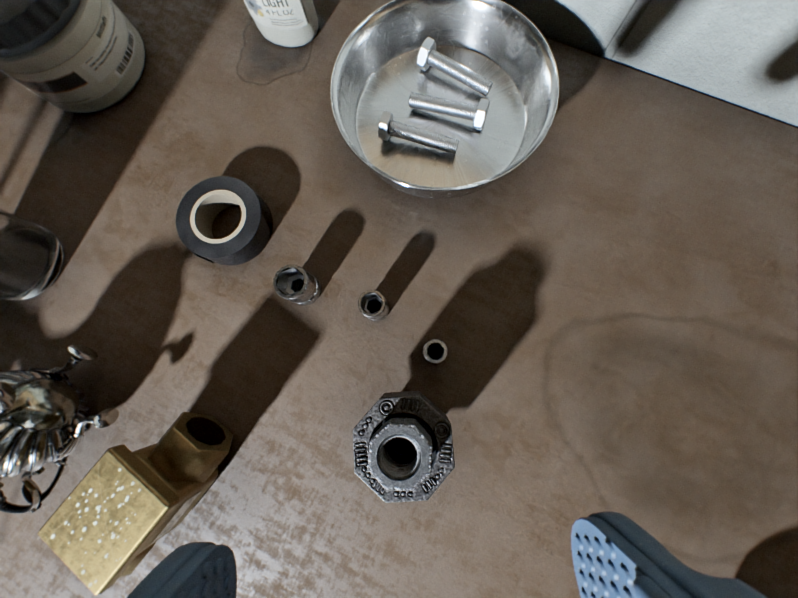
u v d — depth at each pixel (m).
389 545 0.203
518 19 0.209
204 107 0.254
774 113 0.233
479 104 0.211
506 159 0.225
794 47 0.197
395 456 0.172
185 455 0.178
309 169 0.243
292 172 0.243
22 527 0.214
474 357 0.218
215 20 0.266
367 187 0.239
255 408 0.219
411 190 0.210
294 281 0.219
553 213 0.230
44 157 0.254
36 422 0.178
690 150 0.233
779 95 0.222
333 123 0.248
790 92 0.218
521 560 0.199
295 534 0.206
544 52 0.205
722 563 0.194
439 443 0.163
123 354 0.228
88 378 0.226
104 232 0.242
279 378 0.221
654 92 0.241
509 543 0.200
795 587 0.191
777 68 0.209
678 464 0.203
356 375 0.219
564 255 0.225
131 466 0.164
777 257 0.219
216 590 0.069
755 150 0.231
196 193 0.223
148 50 0.264
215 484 0.213
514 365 0.216
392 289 0.227
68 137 0.255
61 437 0.190
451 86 0.235
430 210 0.234
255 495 0.211
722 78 0.228
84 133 0.255
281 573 0.203
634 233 0.226
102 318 0.232
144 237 0.240
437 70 0.237
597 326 0.217
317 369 0.221
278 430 0.216
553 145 0.238
